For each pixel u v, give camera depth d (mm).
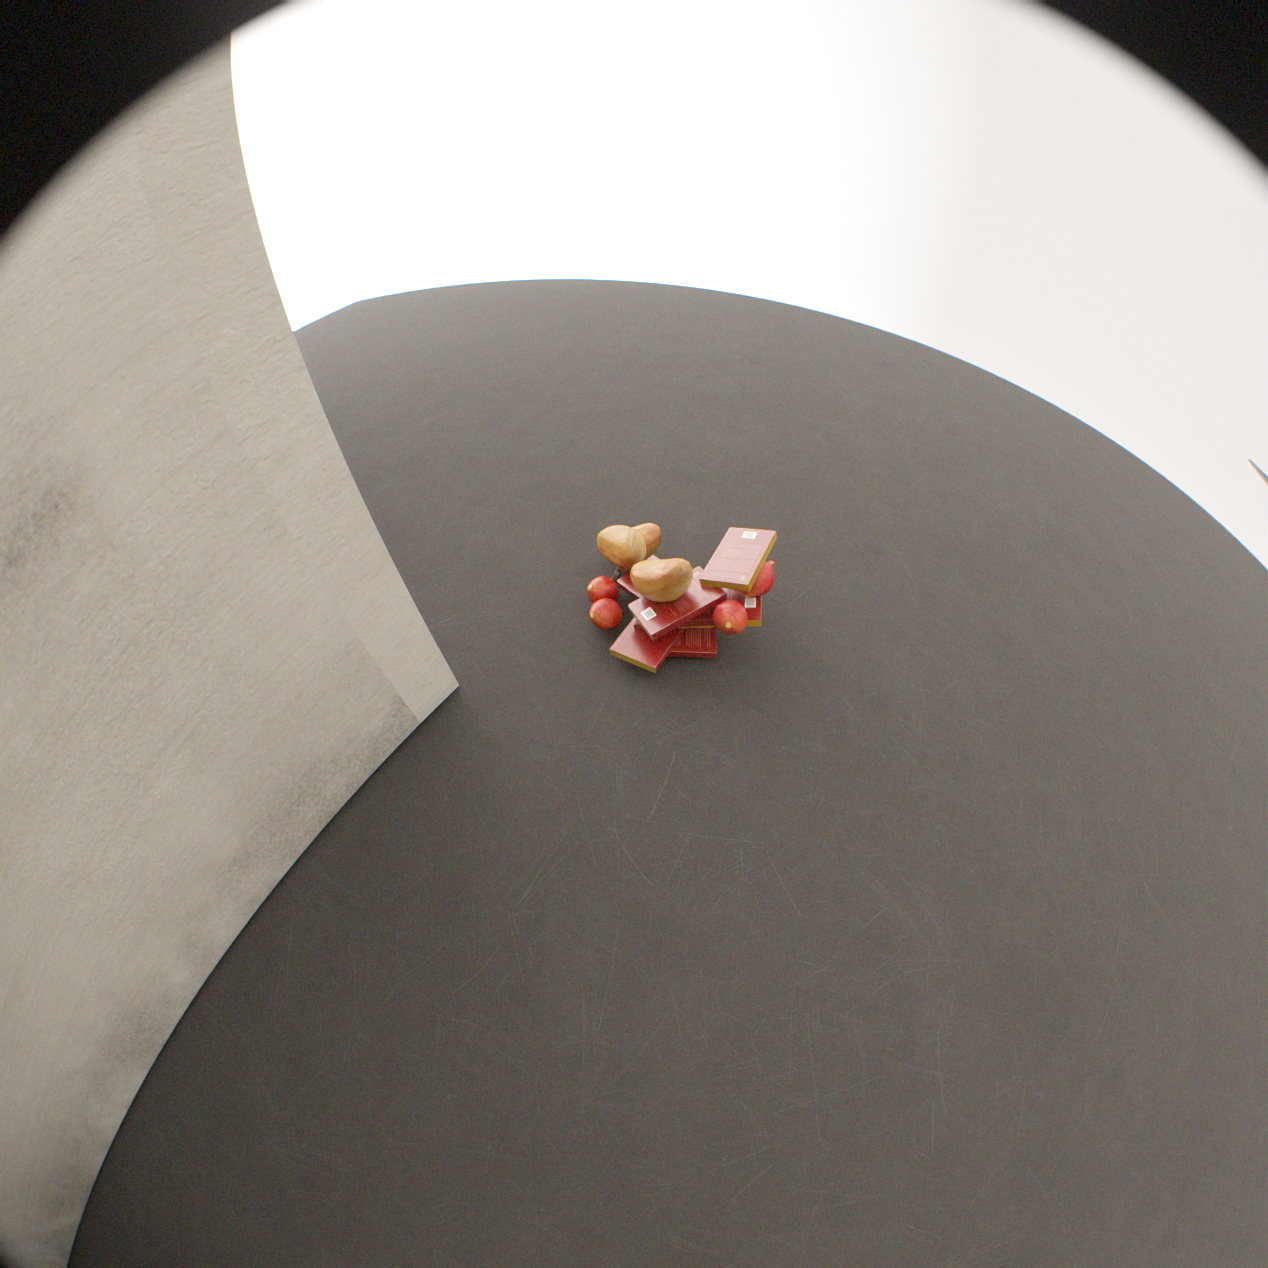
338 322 3983
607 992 764
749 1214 576
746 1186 602
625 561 1049
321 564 613
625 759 968
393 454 1641
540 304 2918
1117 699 1046
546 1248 542
